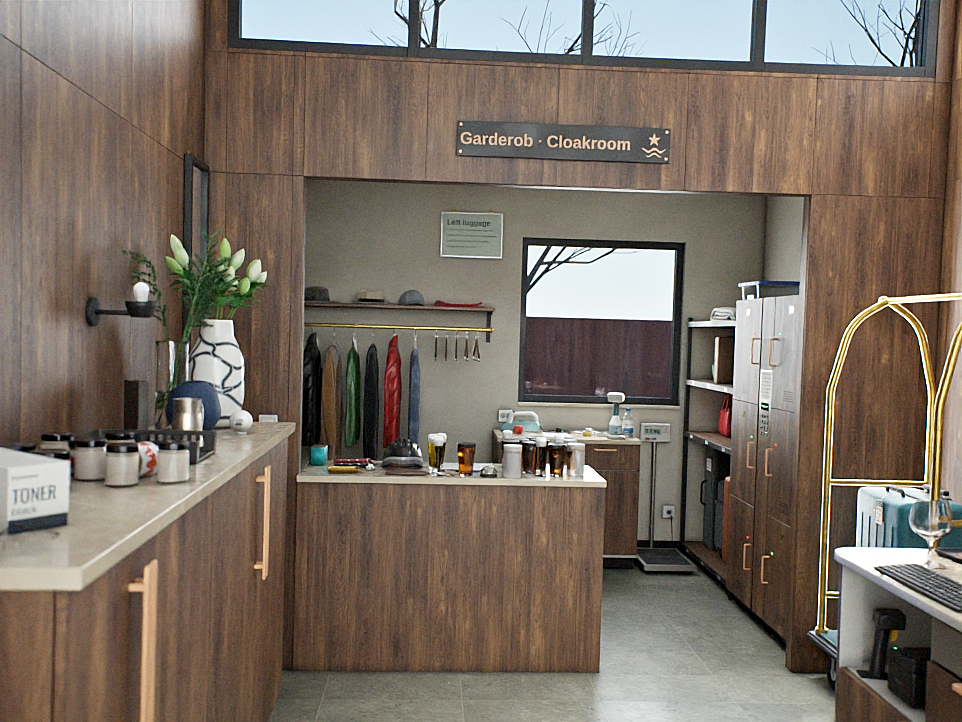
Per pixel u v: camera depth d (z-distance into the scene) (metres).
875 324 4.303
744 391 5.248
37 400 2.433
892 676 2.486
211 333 3.302
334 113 4.121
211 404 2.974
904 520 3.739
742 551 5.218
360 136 4.131
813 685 4.208
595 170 4.199
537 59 4.168
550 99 4.174
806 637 4.345
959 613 2.128
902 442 4.334
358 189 6.391
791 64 4.236
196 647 2.210
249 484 2.799
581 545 4.235
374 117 4.131
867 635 2.741
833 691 4.146
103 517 1.769
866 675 2.612
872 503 3.997
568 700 3.938
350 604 4.184
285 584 4.193
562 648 4.249
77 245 2.676
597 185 4.202
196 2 3.927
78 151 2.670
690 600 5.479
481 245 6.448
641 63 4.196
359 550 4.176
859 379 4.310
